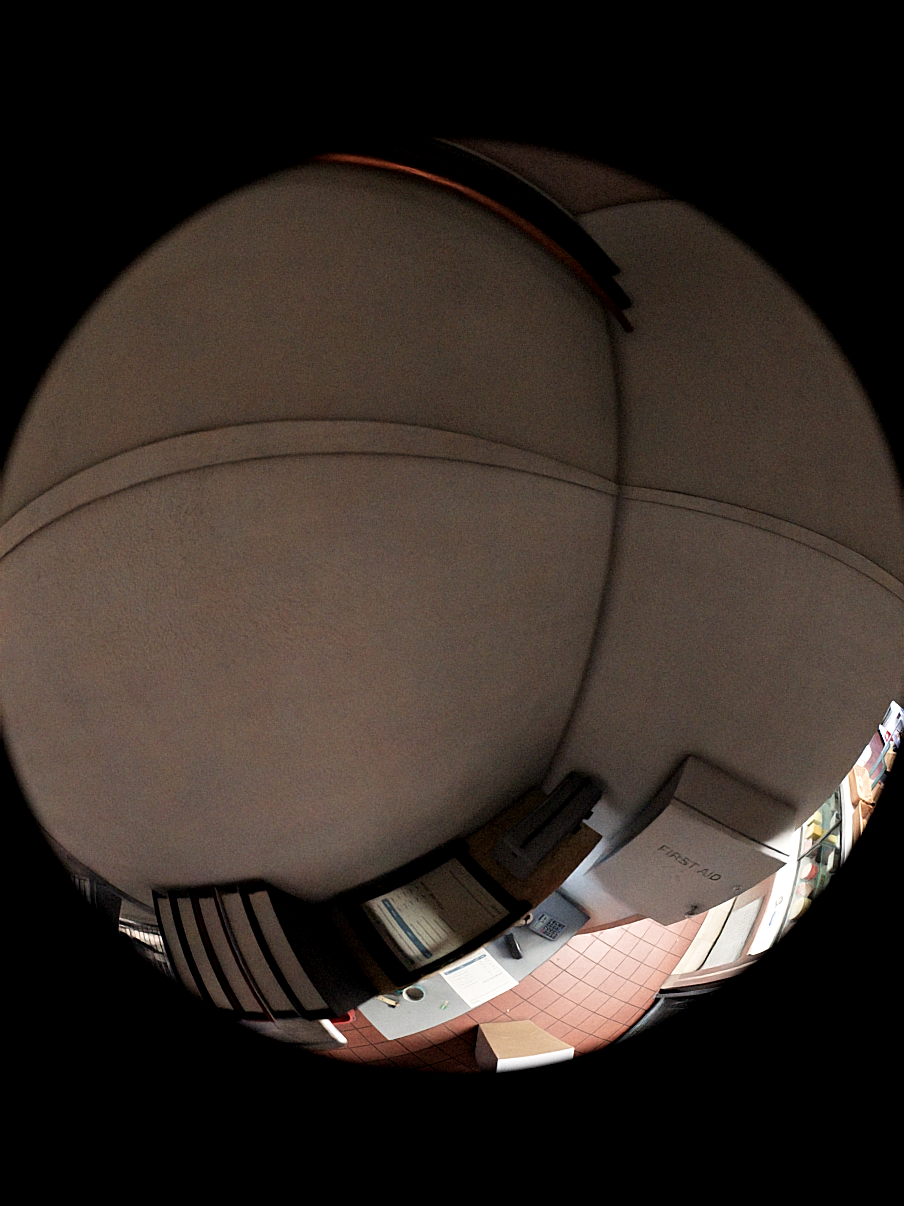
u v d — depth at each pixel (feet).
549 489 1.017
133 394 0.166
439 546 0.795
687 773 1.072
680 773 1.141
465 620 0.952
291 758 0.689
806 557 0.517
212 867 0.506
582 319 0.826
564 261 0.473
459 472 0.752
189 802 0.462
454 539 0.819
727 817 0.656
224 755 0.543
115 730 0.291
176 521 0.363
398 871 1.408
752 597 0.854
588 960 1.492
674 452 1.054
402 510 0.690
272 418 0.421
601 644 1.768
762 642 0.812
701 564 1.099
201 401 0.300
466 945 0.849
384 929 0.930
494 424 0.765
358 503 0.615
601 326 0.930
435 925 1.004
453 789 1.327
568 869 1.403
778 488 0.584
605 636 1.732
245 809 0.607
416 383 0.577
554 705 1.742
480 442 0.740
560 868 1.428
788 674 0.648
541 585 1.171
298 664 0.639
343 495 0.586
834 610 0.366
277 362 0.365
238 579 0.493
